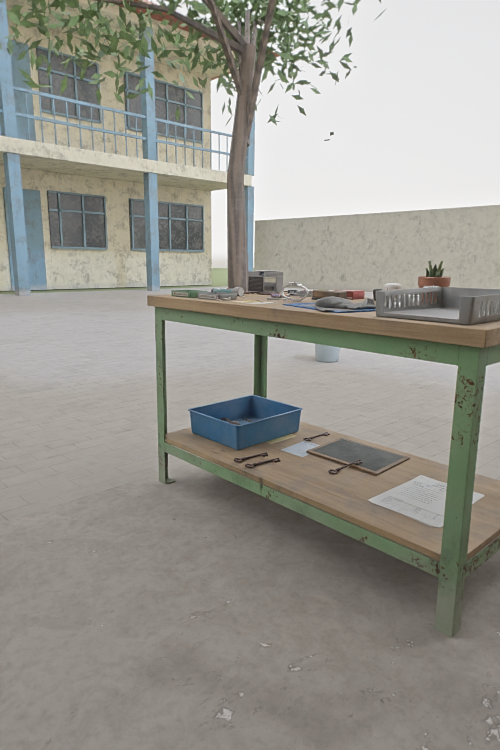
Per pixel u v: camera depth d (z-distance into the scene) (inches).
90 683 46.63
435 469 73.42
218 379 163.38
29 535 70.77
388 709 44.33
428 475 71.35
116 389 149.79
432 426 119.74
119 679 47.06
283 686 46.44
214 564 64.38
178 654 49.97
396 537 55.82
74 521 74.50
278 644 51.35
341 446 80.85
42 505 80.07
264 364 98.81
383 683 46.95
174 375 168.24
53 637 52.11
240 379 163.70
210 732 42.00
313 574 62.60
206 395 144.30
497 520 59.40
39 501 81.35
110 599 57.77
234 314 67.85
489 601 58.33
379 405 136.34
